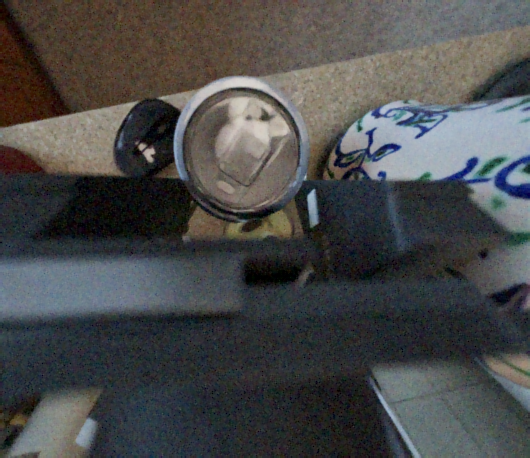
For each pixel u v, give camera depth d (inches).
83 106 34.50
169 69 33.31
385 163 5.13
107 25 29.81
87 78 32.66
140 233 2.59
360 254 2.35
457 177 3.35
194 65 33.43
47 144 7.26
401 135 5.10
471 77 7.79
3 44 24.09
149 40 31.20
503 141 2.99
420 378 16.14
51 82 32.04
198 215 9.49
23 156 7.20
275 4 30.80
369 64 7.17
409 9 33.01
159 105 6.54
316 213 3.72
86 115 6.95
